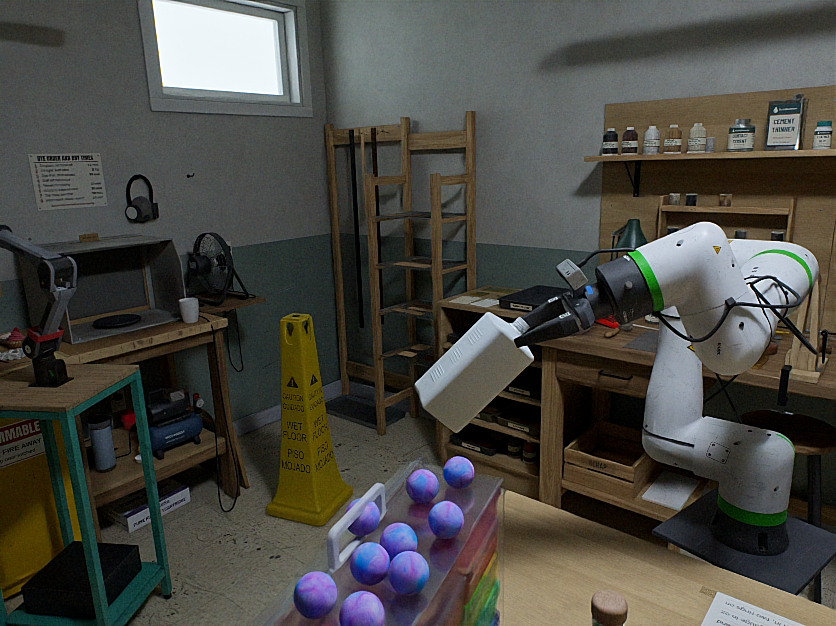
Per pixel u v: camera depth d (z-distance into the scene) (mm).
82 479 1790
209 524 2735
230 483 2929
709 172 2466
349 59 3599
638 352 2154
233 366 3517
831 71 2164
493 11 2948
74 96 2695
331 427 3699
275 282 3679
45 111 2615
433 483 660
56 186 2685
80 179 2757
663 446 1386
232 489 2929
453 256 3407
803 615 891
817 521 2043
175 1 3076
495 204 3163
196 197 3208
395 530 572
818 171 2232
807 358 1856
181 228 3167
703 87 2435
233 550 2544
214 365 2798
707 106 2421
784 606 910
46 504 2294
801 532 1367
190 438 2795
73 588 1967
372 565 530
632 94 2614
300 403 2667
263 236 3568
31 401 1769
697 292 898
